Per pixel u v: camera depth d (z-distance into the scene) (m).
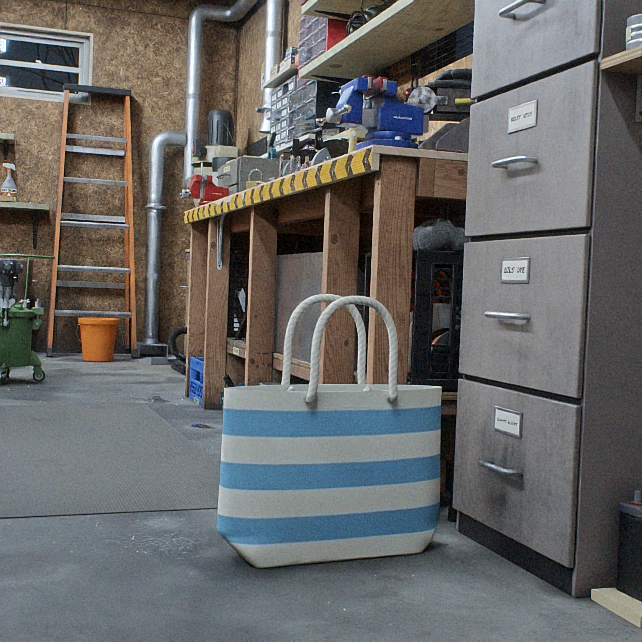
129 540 1.882
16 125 6.308
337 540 1.784
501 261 1.877
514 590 1.663
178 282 6.714
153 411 3.737
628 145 1.626
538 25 1.769
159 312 6.679
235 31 6.768
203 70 6.705
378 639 1.404
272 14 5.553
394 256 2.112
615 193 1.621
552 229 1.707
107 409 3.736
